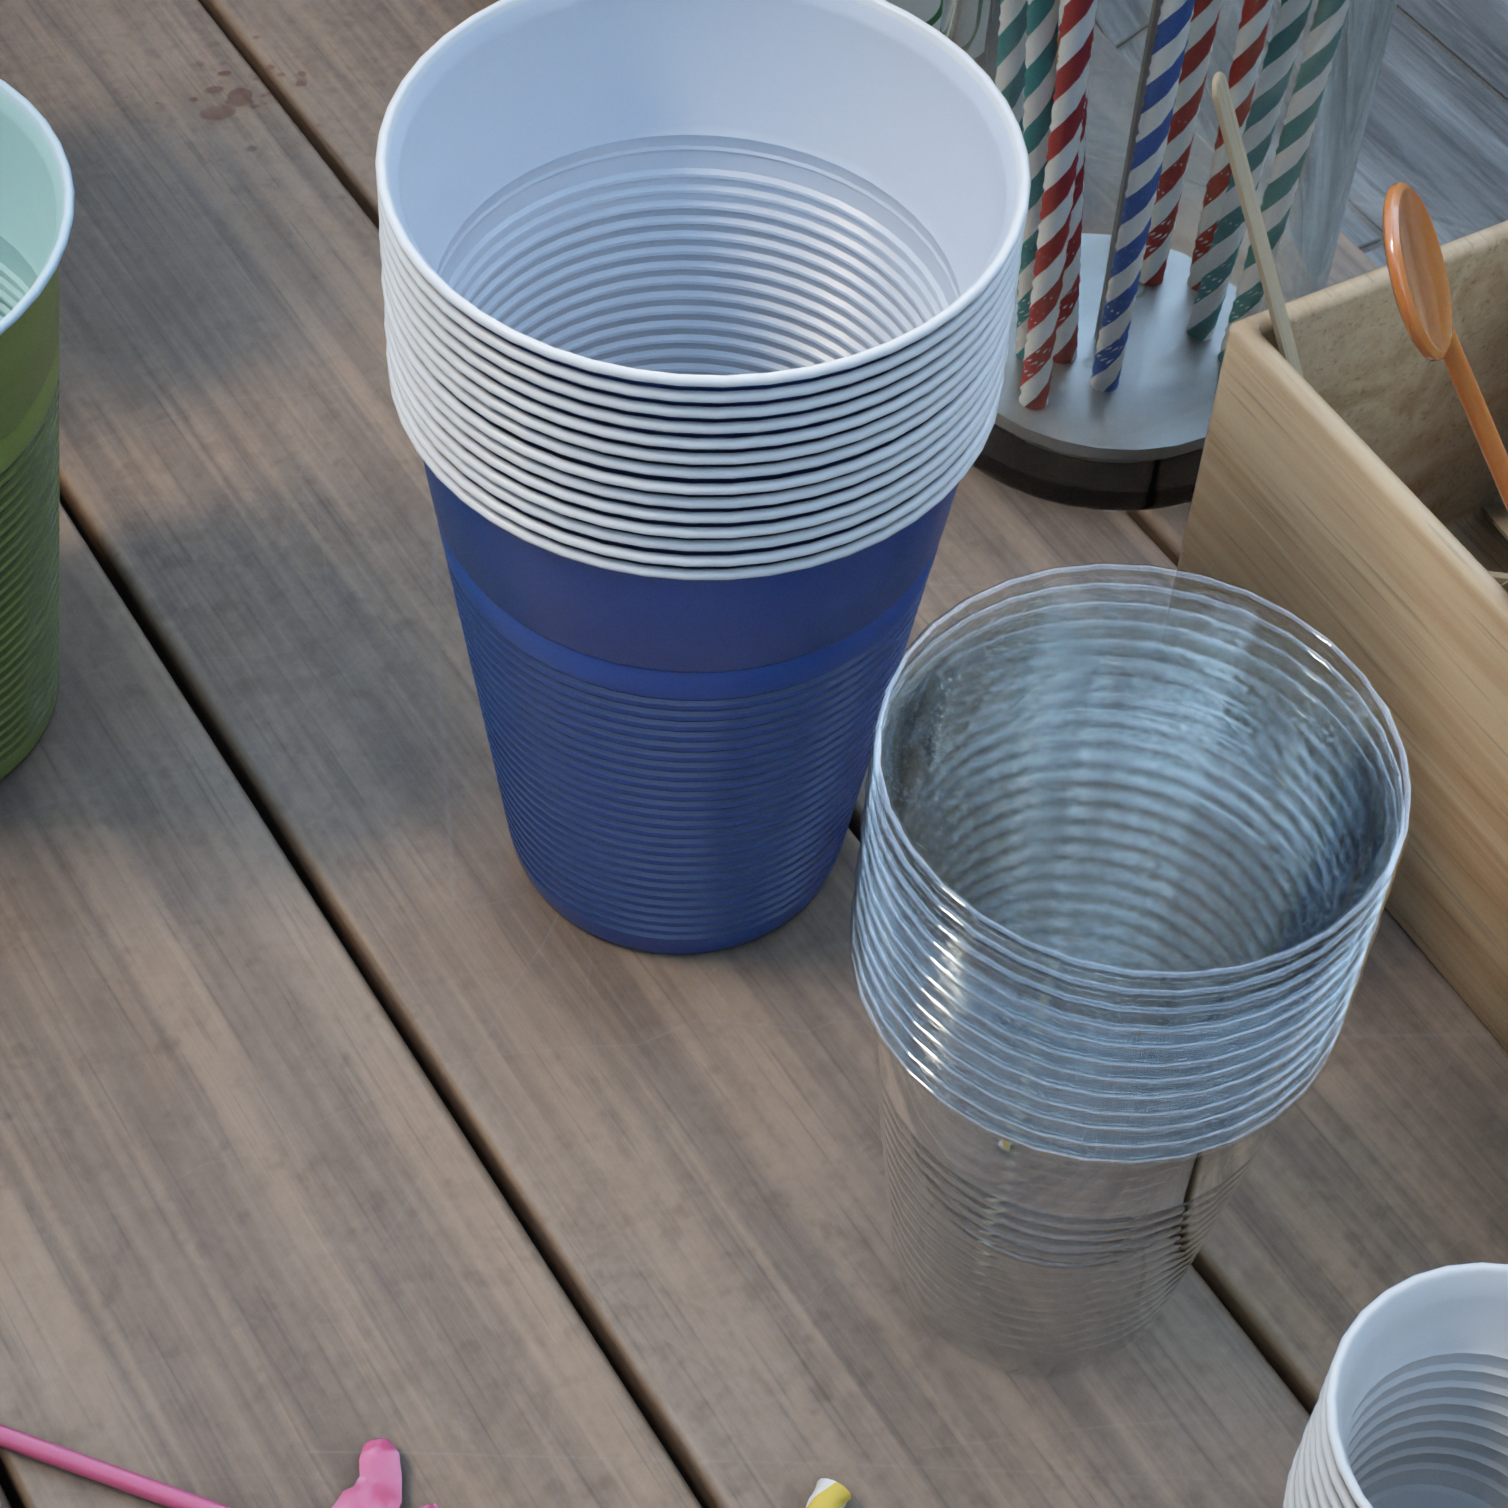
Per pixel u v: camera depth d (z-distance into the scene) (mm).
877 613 487
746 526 449
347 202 688
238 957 555
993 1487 494
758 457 437
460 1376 503
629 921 550
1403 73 1946
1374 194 1869
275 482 632
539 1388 502
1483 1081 548
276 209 686
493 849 573
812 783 522
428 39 726
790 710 496
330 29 727
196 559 617
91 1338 505
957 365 446
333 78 716
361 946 559
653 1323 511
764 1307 513
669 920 547
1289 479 547
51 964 553
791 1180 529
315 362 655
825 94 495
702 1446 497
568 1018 549
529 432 443
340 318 664
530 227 504
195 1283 513
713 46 494
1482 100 1932
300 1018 547
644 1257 519
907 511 461
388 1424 497
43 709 578
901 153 491
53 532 550
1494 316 581
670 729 494
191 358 654
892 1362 508
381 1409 499
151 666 599
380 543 622
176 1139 530
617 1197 526
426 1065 549
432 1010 549
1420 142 1903
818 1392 504
